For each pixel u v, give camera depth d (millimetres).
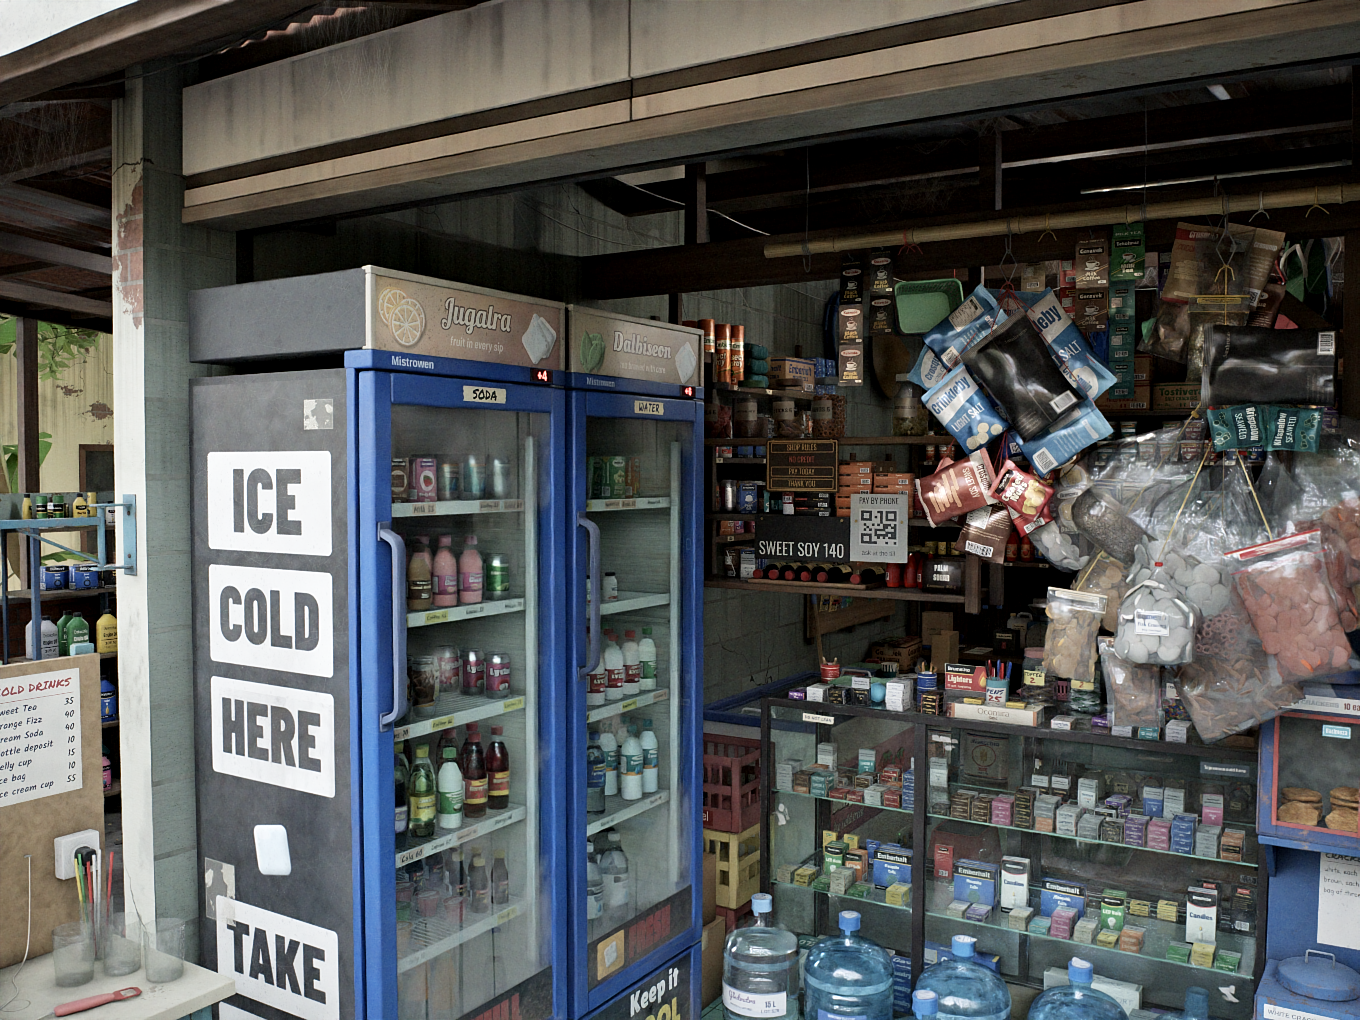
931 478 2928
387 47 2378
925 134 4940
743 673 5172
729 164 4984
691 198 3888
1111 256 3137
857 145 5166
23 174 3216
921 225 3440
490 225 3685
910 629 6801
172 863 2763
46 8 1995
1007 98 1815
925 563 3644
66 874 2420
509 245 3766
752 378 4684
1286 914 2958
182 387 2764
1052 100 1837
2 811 2335
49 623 5755
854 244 3079
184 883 2792
